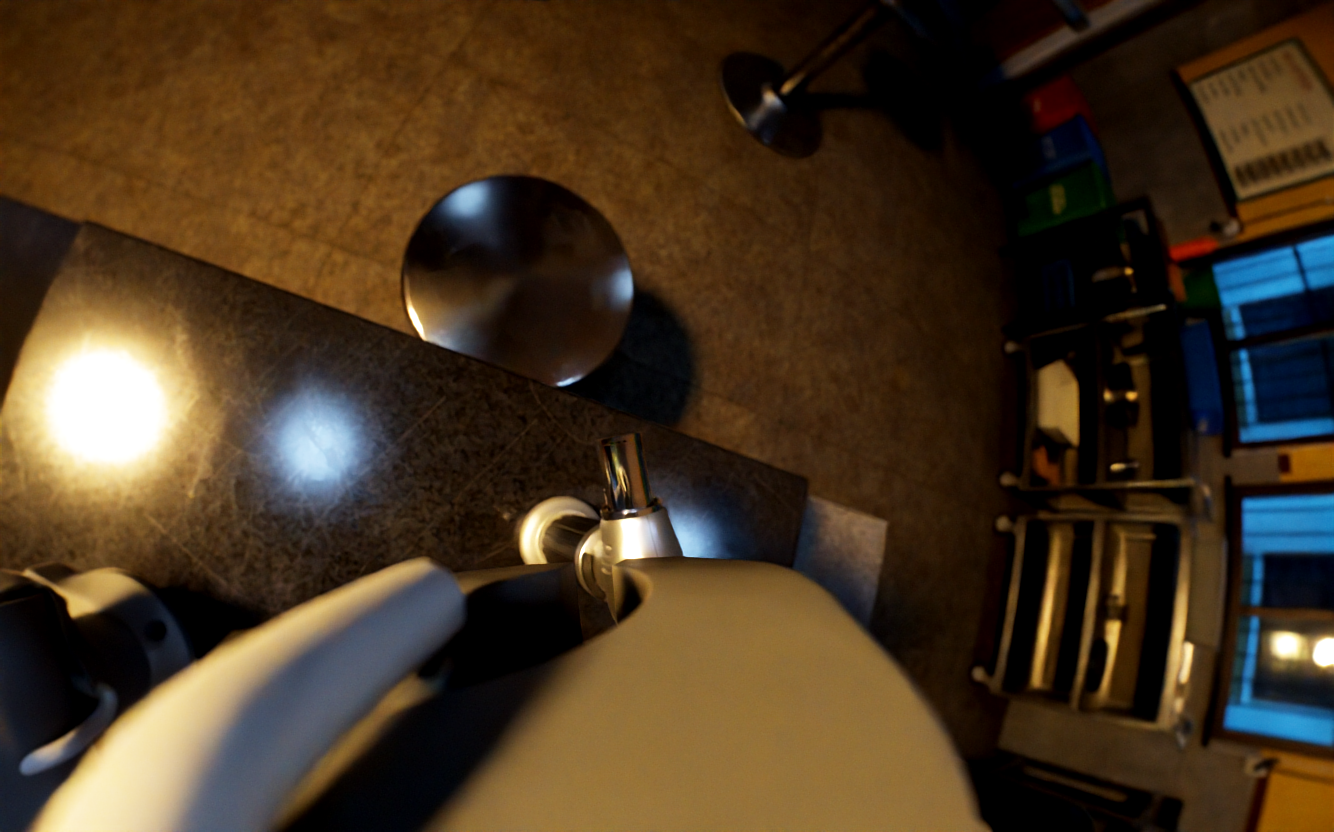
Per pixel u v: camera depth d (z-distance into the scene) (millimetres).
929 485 1719
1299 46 1082
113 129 584
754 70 1461
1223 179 1534
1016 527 1839
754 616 53
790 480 421
